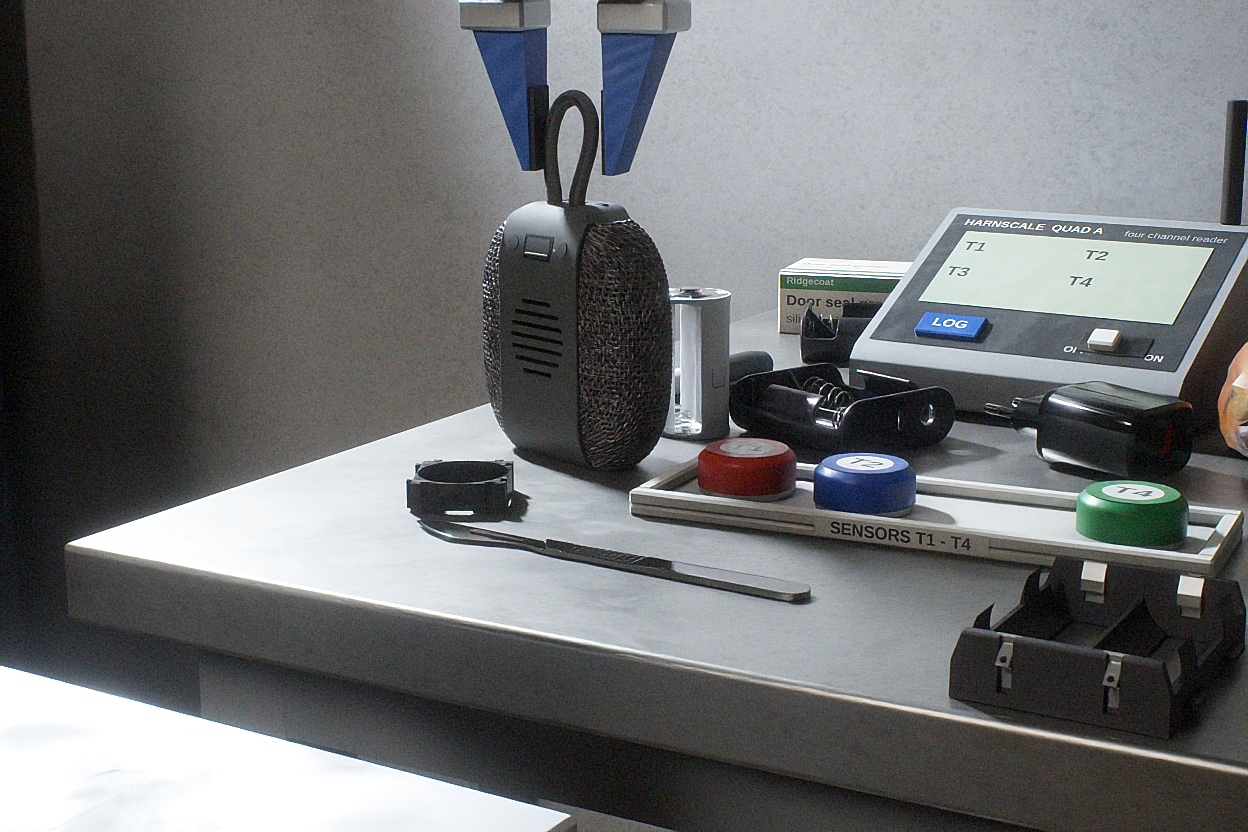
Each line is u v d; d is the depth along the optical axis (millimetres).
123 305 1438
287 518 644
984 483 650
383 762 1298
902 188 1098
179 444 1436
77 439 1492
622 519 640
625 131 683
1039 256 830
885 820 512
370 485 689
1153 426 679
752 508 623
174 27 1358
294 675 614
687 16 677
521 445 736
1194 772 433
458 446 750
